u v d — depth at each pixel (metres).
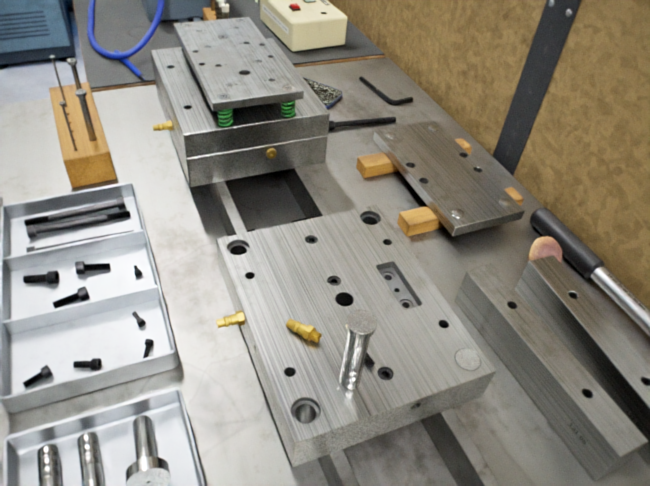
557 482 0.504
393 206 0.784
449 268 0.701
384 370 0.469
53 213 0.698
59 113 0.805
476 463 0.461
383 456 0.511
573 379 0.524
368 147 0.891
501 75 0.876
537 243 0.685
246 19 0.816
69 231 0.690
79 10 1.212
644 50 0.632
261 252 0.561
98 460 0.469
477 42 0.913
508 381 0.582
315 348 0.480
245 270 0.541
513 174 0.903
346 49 1.161
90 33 1.101
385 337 0.494
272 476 0.489
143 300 0.613
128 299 0.603
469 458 0.464
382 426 0.461
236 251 0.580
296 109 0.706
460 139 0.890
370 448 0.516
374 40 1.248
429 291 0.540
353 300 0.525
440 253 0.720
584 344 0.577
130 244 0.678
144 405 0.510
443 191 0.755
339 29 1.136
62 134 0.766
